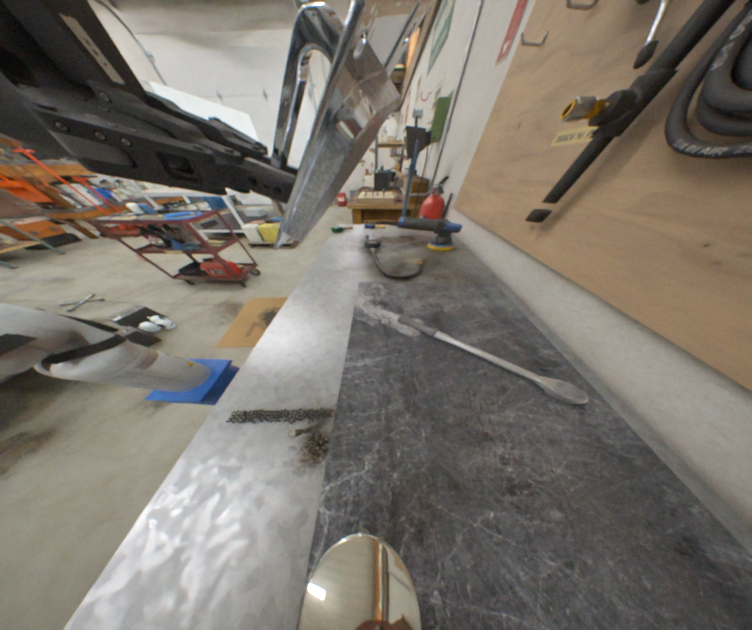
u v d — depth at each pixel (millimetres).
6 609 539
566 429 217
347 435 213
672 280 211
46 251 2754
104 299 1759
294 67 70
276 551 151
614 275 262
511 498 173
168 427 909
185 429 902
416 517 164
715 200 186
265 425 223
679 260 206
